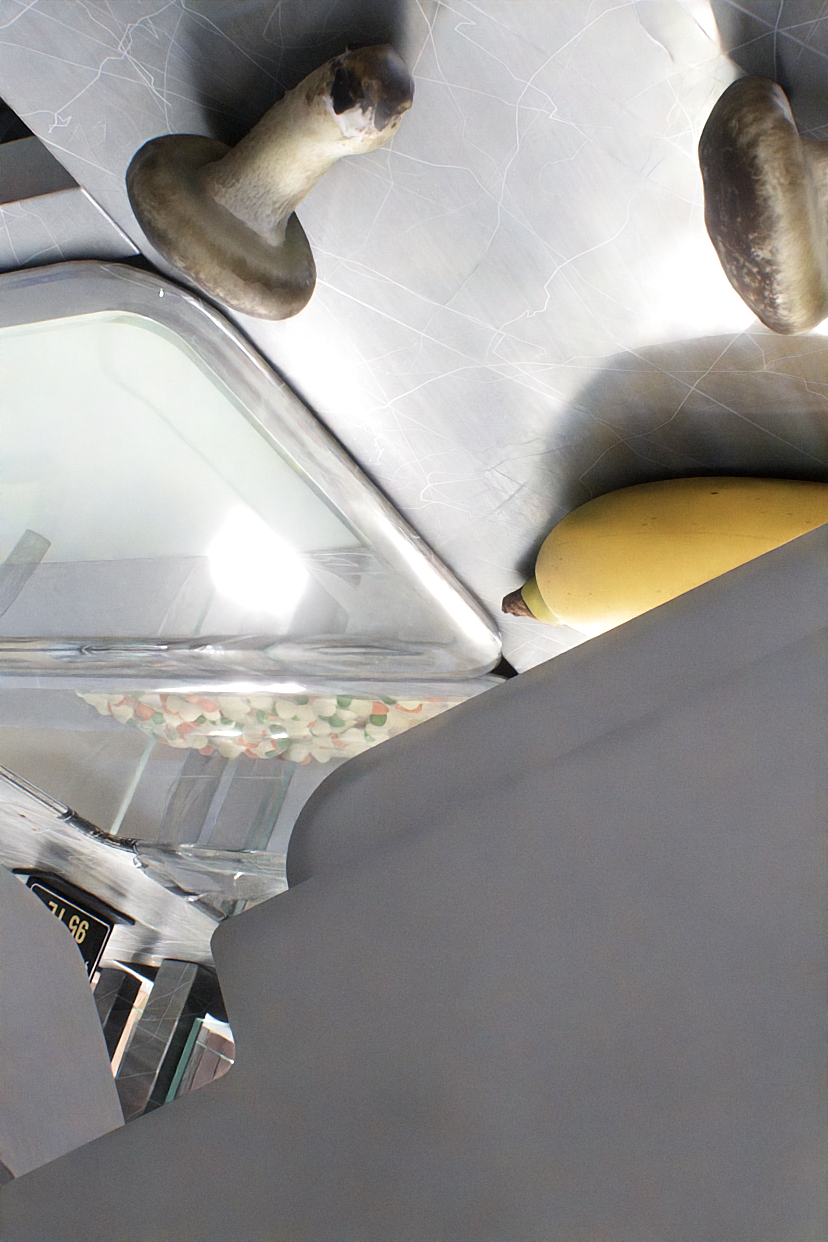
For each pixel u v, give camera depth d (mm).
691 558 312
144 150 272
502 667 469
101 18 270
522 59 250
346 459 369
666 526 316
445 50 253
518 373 323
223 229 269
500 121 263
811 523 303
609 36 241
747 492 314
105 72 281
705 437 323
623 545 322
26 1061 78
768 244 224
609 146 260
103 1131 83
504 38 247
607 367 312
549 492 359
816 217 228
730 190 224
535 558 388
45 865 830
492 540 386
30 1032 80
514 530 379
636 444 332
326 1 251
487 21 245
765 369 298
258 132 263
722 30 234
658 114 251
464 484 367
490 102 260
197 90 278
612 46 242
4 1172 64
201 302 331
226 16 261
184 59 272
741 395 307
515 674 468
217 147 281
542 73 251
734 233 227
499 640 430
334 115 248
